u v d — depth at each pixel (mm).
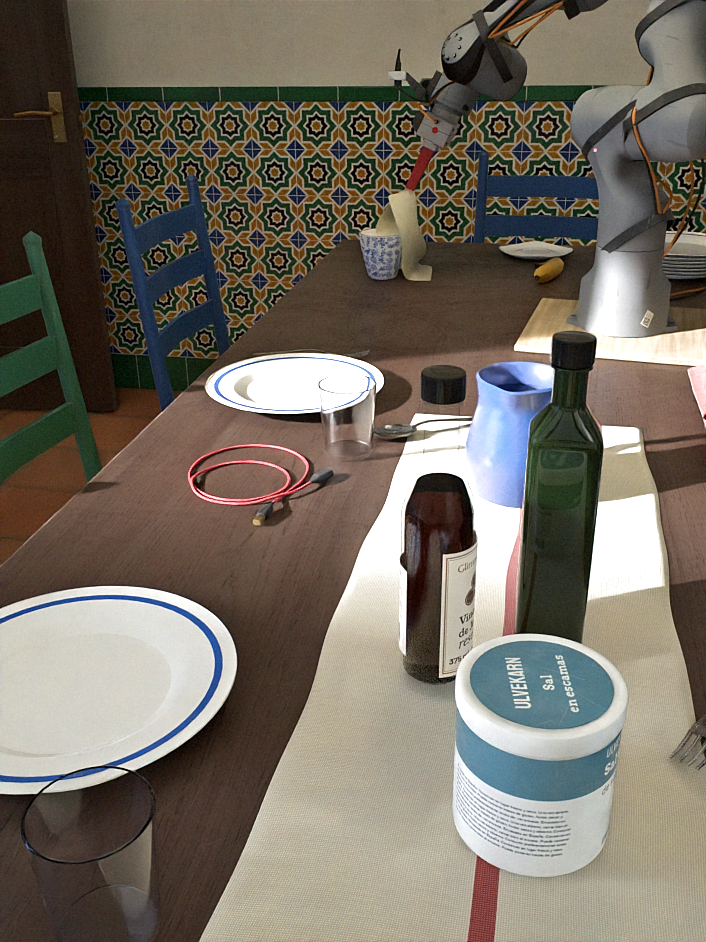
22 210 3120
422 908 562
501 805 565
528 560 762
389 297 1879
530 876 582
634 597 868
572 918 554
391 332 1657
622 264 1538
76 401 1647
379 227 2008
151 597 846
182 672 756
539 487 733
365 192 3146
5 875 589
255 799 645
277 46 3018
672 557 935
